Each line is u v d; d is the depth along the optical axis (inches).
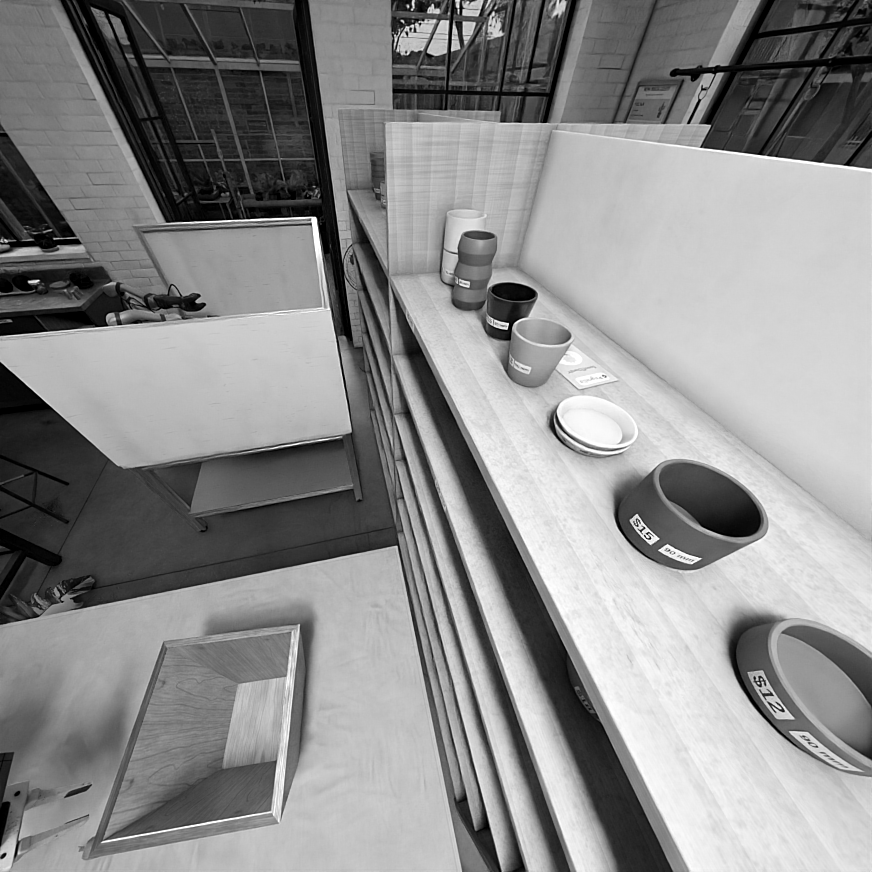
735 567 12.21
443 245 31.05
